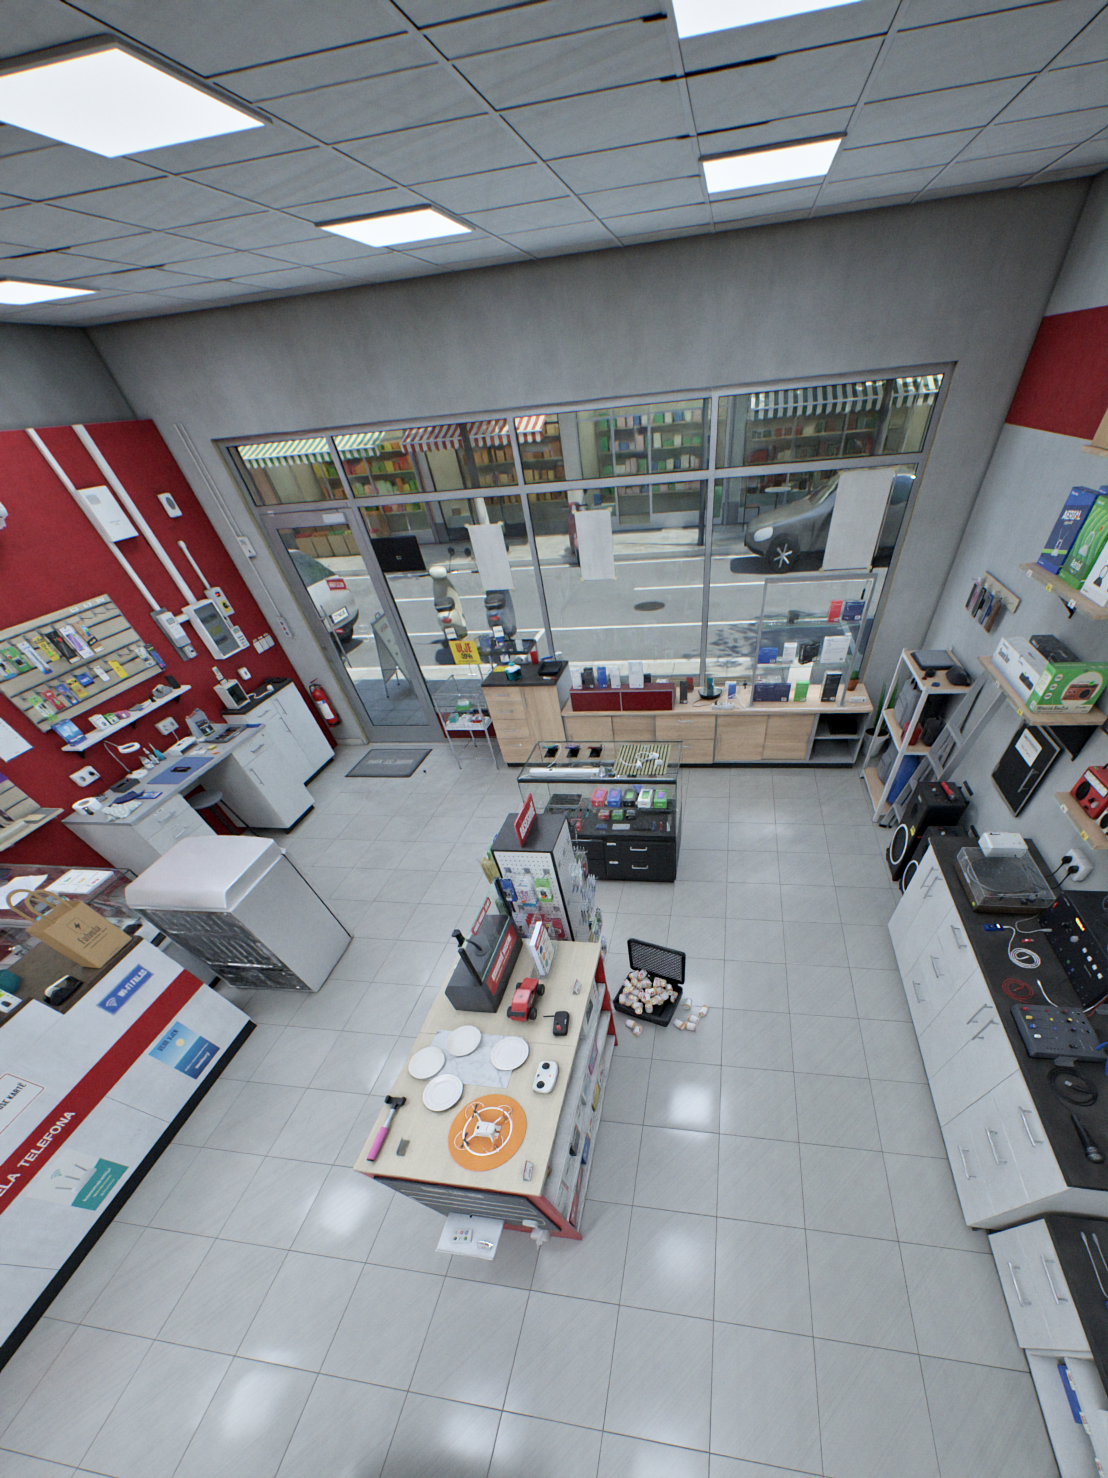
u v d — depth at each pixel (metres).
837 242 2.916
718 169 1.996
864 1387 1.975
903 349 3.189
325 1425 2.016
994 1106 2.101
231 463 4.159
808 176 2.176
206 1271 2.417
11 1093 2.171
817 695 4.679
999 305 3.011
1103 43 1.445
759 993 3.256
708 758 5.021
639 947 3.117
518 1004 1.951
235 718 4.698
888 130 1.857
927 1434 1.877
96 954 2.456
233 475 4.218
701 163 1.925
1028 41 1.397
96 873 3.006
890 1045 2.944
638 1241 2.368
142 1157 2.715
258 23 1.039
